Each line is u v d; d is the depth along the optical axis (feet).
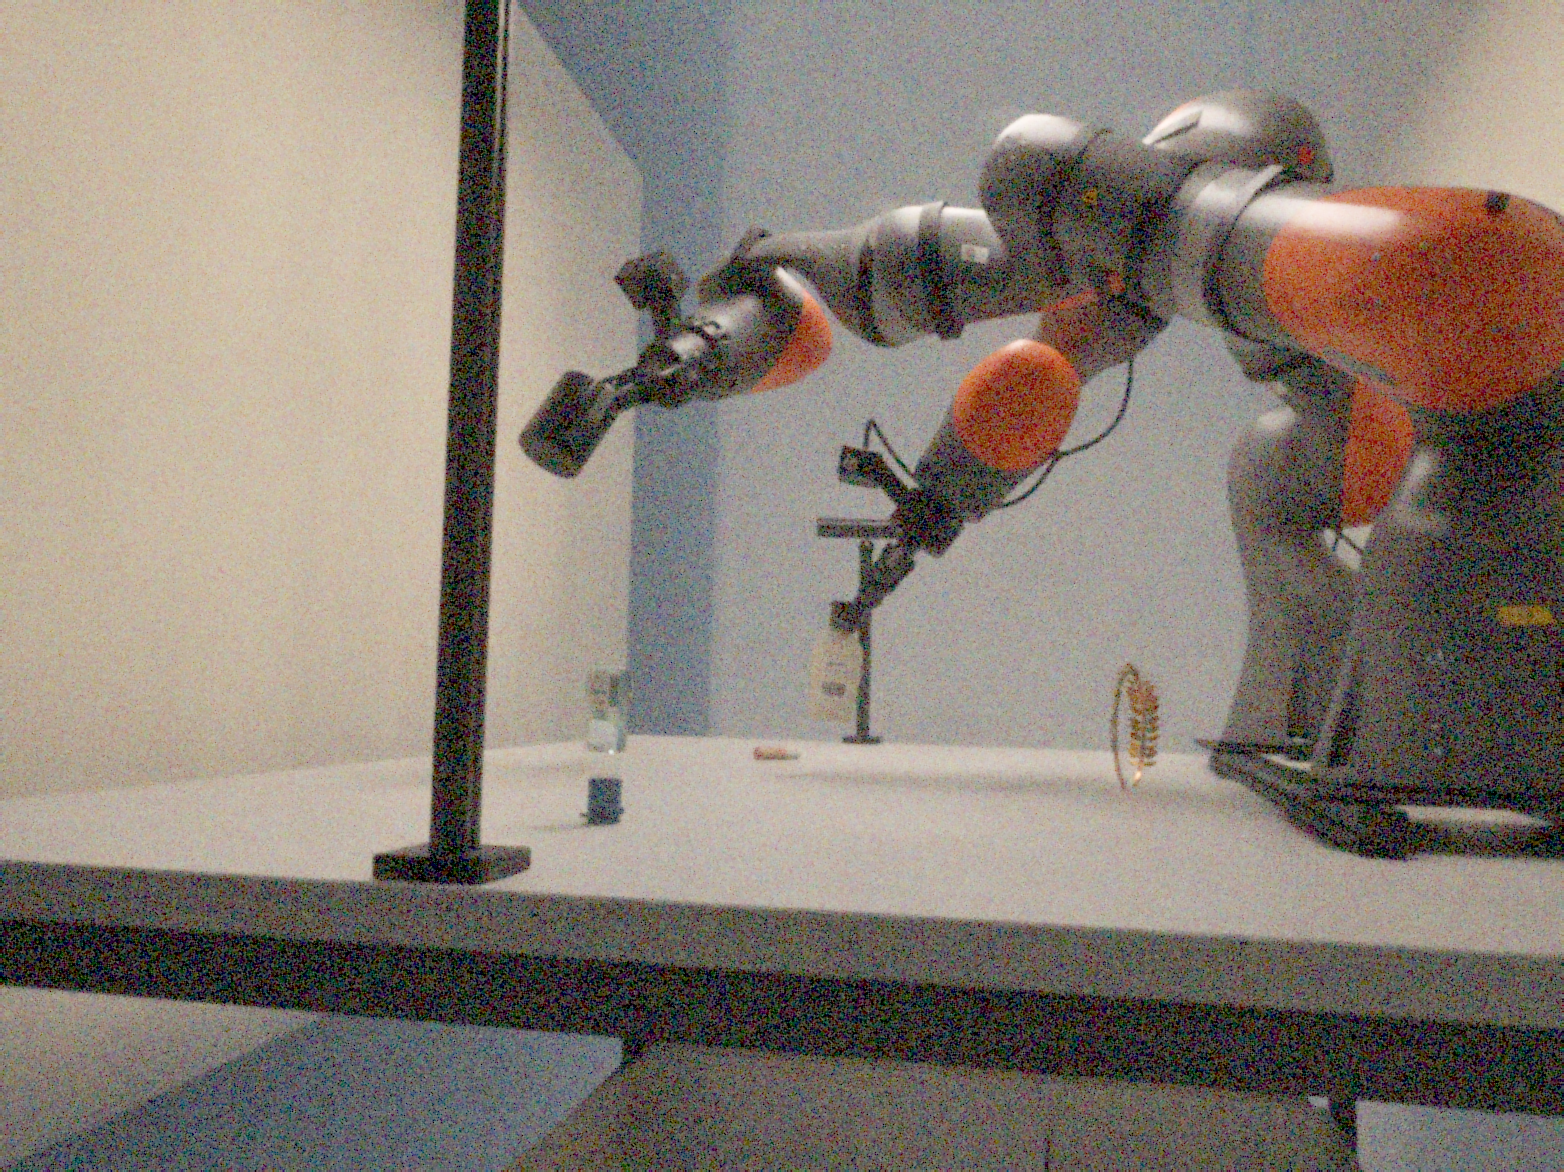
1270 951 1.889
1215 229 3.756
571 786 4.155
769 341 4.973
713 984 2.084
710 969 2.087
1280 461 5.561
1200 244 3.789
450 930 2.146
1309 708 5.388
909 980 1.990
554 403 4.414
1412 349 3.171
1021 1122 5.588
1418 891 2.370
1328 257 3.333
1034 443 4.887
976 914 2.016
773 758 5.780
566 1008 2.131
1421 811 4.025
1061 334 5.097
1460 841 3.212
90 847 2.505
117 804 3.285
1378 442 5.339
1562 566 3.113
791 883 2.278
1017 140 4.135
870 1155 5.152
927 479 4.946
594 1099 6.831
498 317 2.368
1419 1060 1.869
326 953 2.223
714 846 2.756
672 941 2.069
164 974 2.282
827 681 4.929
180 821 2.960
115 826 2.839
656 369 4.703
